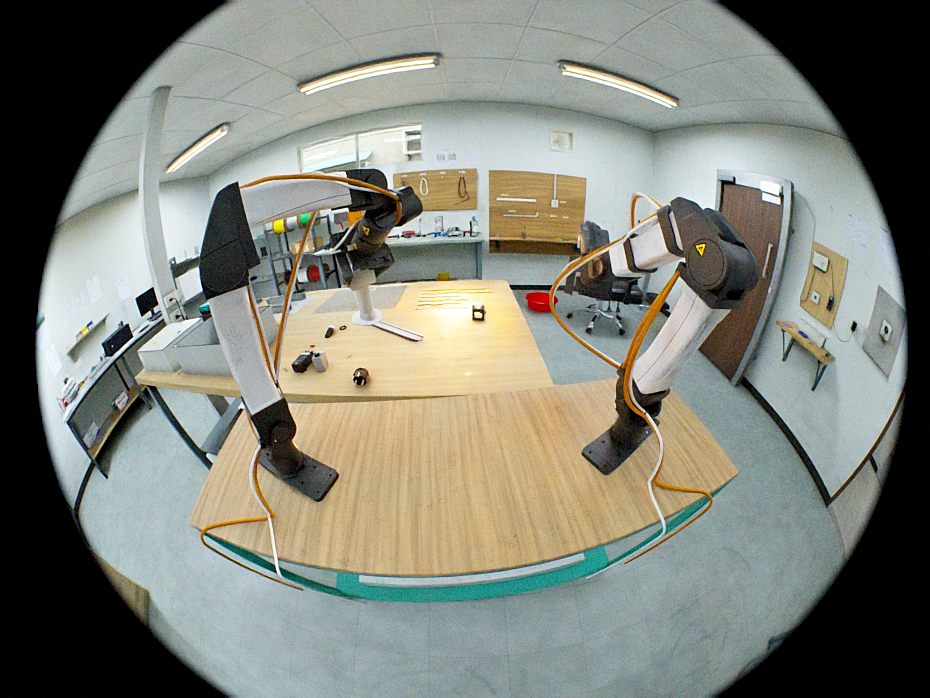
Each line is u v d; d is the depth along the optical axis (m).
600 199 3.016
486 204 3.098
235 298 0.238
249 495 0.324
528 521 0.334
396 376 0.690
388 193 0.347
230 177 2.402
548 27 0.700
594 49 0.856
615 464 0.396
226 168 2.291
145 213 0.532
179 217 1.952
